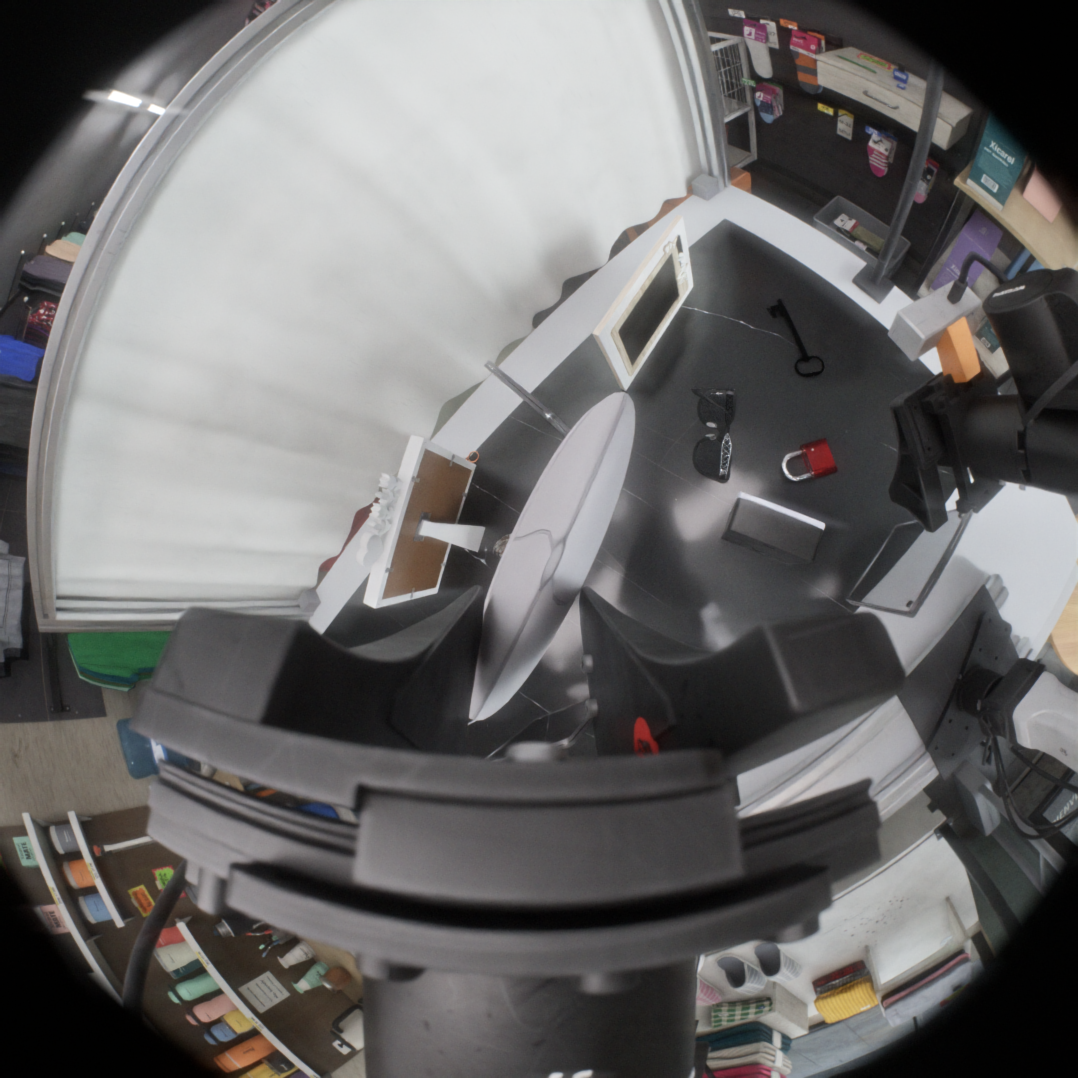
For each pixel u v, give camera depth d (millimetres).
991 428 115
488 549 621
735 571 466
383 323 457
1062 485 66
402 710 60
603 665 104
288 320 373
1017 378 76
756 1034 315
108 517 334
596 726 114
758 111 773
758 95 627
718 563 476
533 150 339
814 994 400
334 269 347
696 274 508
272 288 322
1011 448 101
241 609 652
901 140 383
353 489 685
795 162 902
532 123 301
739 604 460
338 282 366
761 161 1050
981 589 271
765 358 461
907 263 842
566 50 217
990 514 295
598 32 192
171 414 333
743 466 470
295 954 666
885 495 381
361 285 386
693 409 504
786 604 433
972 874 216
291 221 268
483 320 569
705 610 478
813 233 419
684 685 52
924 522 191
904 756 323
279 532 625
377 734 51
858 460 400
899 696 315
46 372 139
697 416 501
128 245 158
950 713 266
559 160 369
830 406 419
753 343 469
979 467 135
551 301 604
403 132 255
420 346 527
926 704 293
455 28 150
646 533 520
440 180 334
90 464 274
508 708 583
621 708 84
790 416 444
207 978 343
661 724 58
